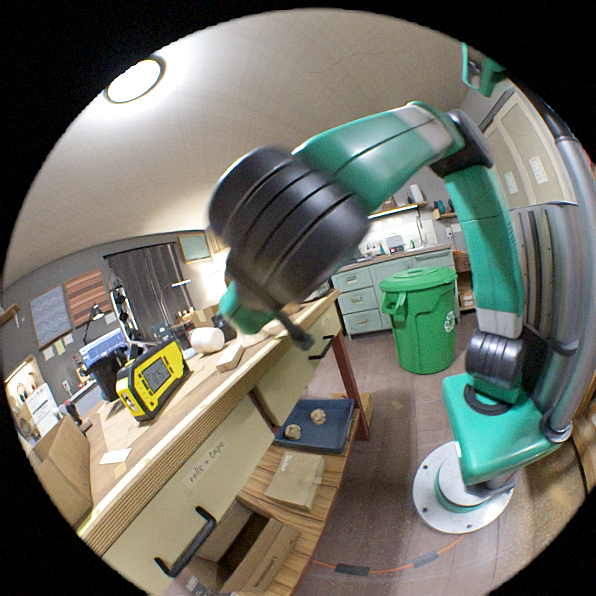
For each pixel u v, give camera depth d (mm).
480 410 281
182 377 286
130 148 477
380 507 541
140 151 583
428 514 400
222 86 415
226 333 457
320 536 347
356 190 84
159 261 2103
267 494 455
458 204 188
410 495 544
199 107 521
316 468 529
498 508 245
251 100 660
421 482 551
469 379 348
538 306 201
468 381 351
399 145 82
